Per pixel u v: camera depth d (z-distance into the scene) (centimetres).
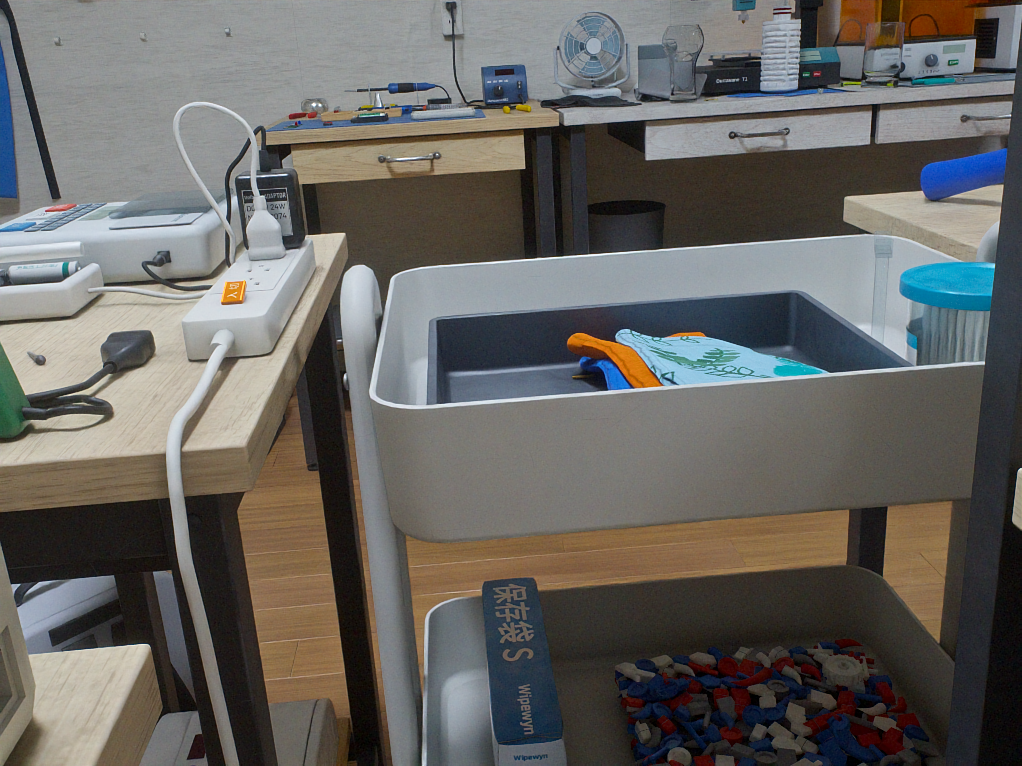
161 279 74.7
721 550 178.2
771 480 47.8
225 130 248.3
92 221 82.5
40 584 110.2
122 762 27.8
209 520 48.9
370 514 58.9
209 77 244.1
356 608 105.5
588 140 255.2
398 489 47.7
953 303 51.9
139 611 103.8
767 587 83.9
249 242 72.8
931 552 173.5
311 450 220.7
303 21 241.5
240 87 245.3
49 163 247.4
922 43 221.2
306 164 200.4
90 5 237.2
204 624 47.0
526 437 46.0
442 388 64.3
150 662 30.7
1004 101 206.1
